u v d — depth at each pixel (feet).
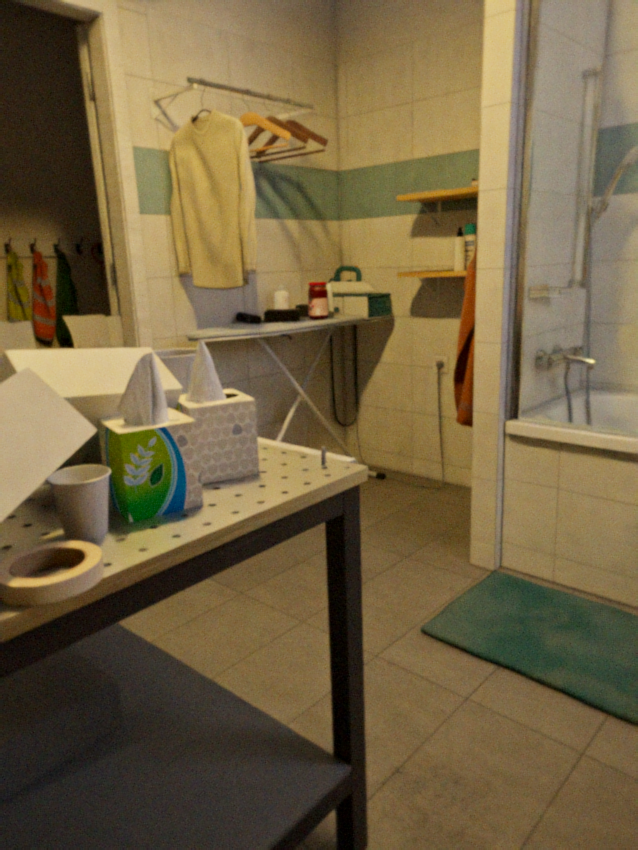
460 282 10.204
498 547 7.982
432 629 6.682
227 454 3.489
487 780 4.851
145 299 8.770
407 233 10.664
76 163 13.241
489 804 4.647
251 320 9.589
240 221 7.959
